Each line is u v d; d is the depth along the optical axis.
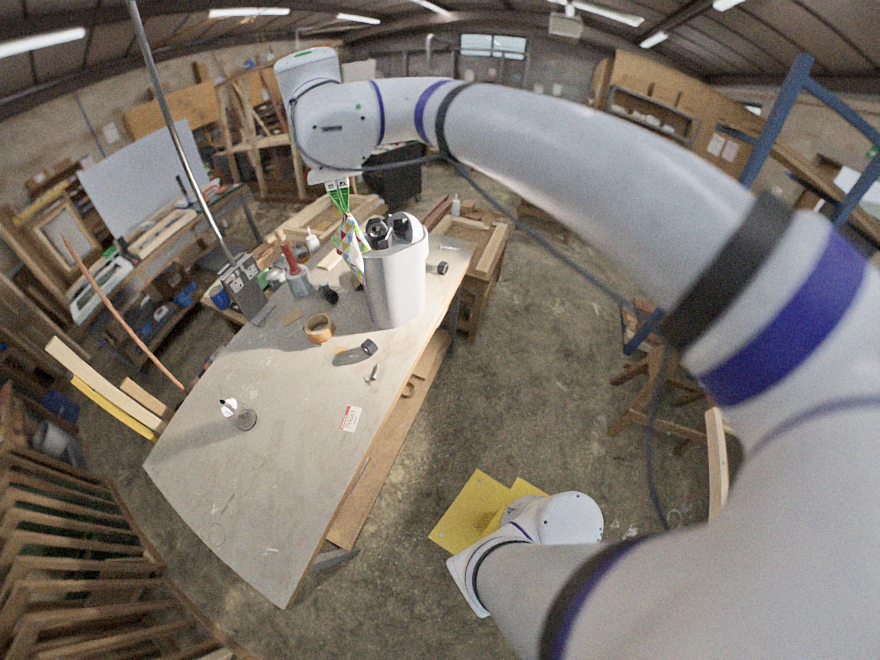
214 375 0.776
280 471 0.614
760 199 0.064
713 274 0.087
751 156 0.609
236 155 3.410
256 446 0.648
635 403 1.307
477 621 0.919
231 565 0.441
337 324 0.922
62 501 0.496
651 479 0.160
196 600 0.778
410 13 3.909
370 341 0.819
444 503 1.305
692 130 2.172
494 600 0.210
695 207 0.091
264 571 0.450
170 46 1.675
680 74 1.697
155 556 0.830
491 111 0.180
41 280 1.409
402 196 2.946
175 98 2.272
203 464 0.592
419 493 1.335
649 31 2.141
